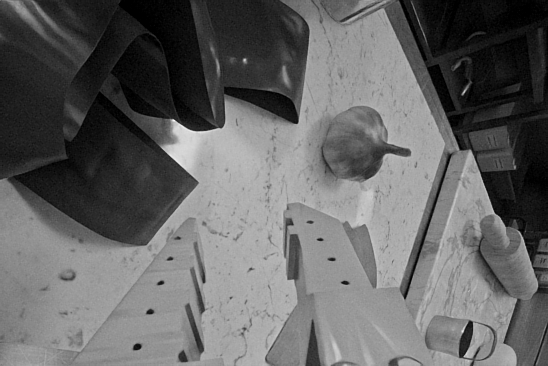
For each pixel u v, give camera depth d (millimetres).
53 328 159
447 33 1698
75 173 135
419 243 426
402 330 56
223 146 200
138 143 135
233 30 175
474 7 1814
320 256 84
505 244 490
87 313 168
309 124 245
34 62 75
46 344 159
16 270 145
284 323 275
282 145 232
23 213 142
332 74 250
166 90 117
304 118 240
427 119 366
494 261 508
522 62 2145
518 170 2846
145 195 149
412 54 321
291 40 189
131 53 110
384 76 295
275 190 236
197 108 138
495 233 446
